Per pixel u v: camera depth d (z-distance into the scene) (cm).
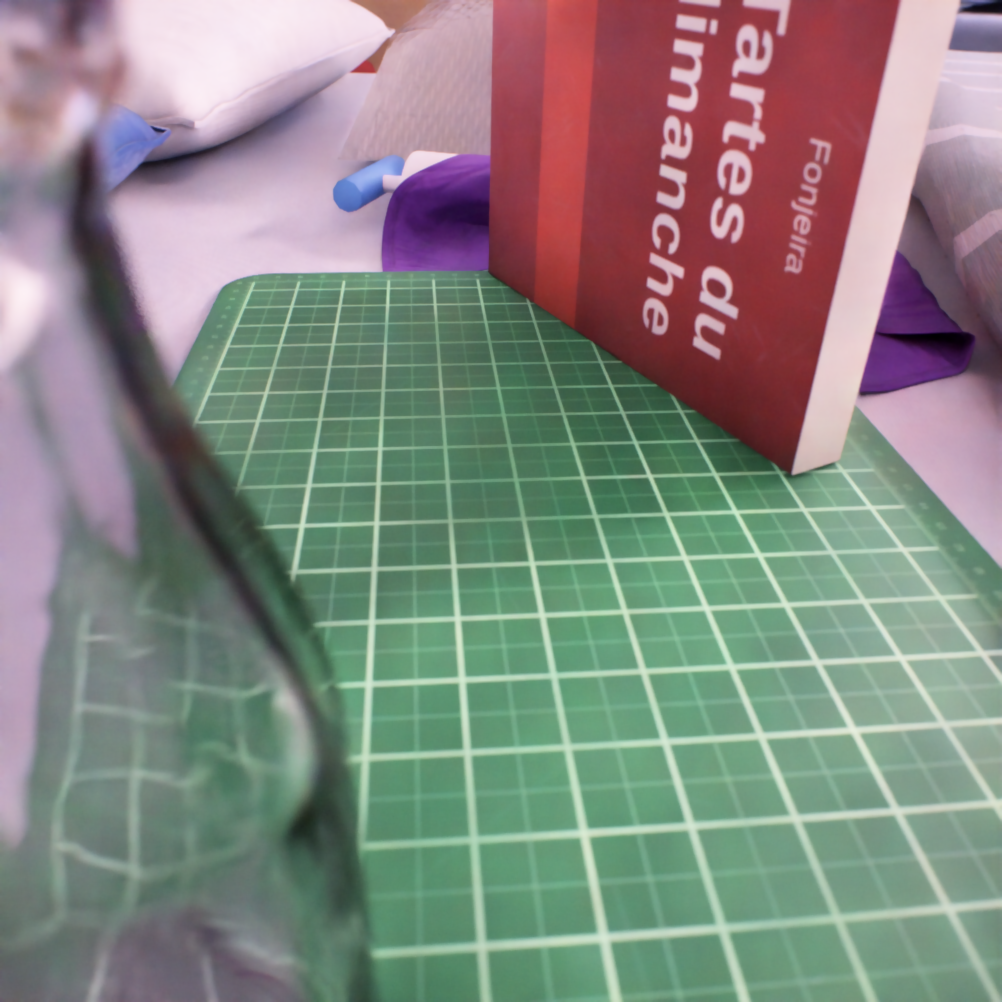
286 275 50.7
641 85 35.4
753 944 18.0
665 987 17.3
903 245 59.3
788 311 31.4
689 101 33.2
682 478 33.2
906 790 21.3
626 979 17.4
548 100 41.5
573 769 21.7
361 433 35.5
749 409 34.5
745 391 34.5
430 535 29.8
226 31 69.8
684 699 23.8
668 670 24.7
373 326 44.7
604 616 26.5
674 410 37.7
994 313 40.2
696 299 35.7
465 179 55.6
